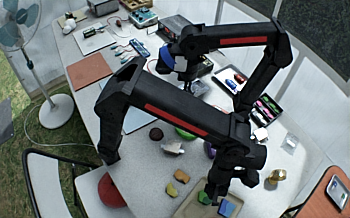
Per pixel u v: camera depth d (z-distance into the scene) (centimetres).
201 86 86.9
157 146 71.5
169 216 56.4
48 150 141.3
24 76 147.8
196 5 111.5
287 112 90.1
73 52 102.7
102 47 104.1
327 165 75.4
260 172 66.0
